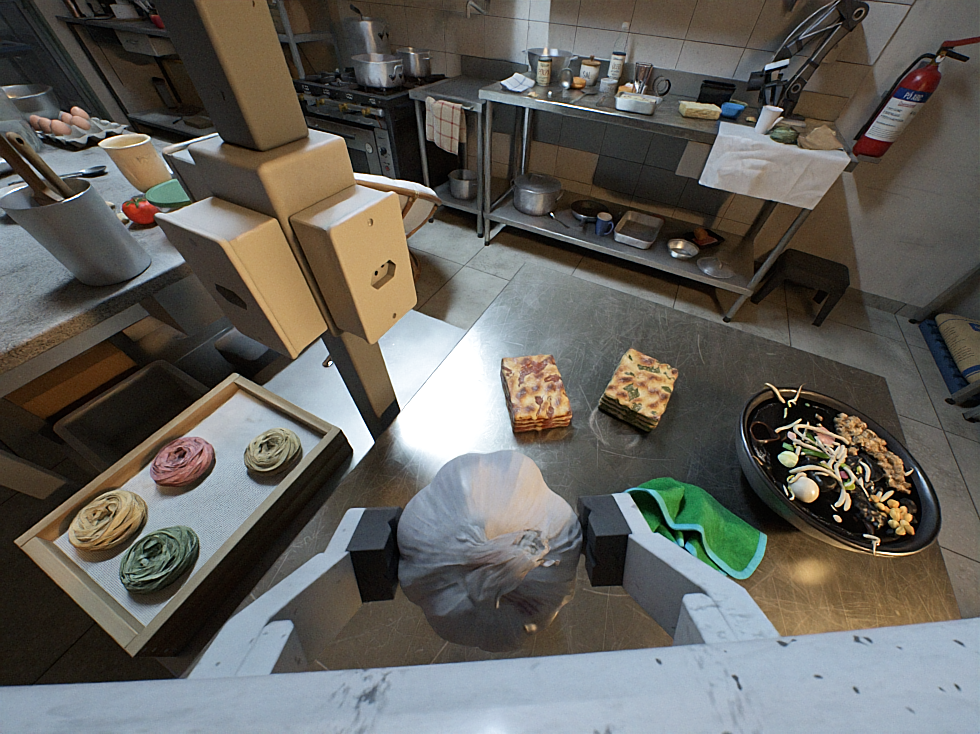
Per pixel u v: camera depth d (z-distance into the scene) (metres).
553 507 0.089
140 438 1.117
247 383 0.712
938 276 1.924
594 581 0.089
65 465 1.253
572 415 0.499
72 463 1.260
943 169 1.646
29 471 0.558
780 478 0.379
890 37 1.456
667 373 0.508
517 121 2.310
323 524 0.386
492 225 2.587
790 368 0.584
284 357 0.875
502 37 2.079
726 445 0.480
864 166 1.766
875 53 1.503
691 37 1.728
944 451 1.495
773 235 2.155
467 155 2.647
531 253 2.361
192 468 0.587
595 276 2.223
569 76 1.793
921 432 1.556
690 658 0.050
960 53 1.405
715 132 1.433
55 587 1.014
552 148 2.385
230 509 0.576
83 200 0.502
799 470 0.377
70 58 2.902
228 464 0.626
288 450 0.614
